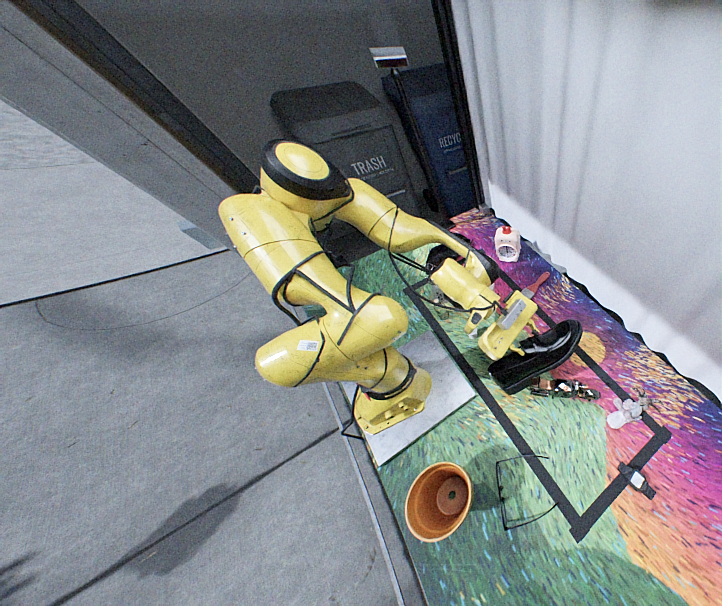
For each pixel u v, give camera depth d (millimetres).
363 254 2198
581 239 918
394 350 662
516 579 618
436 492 688
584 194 791
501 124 925
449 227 1245
